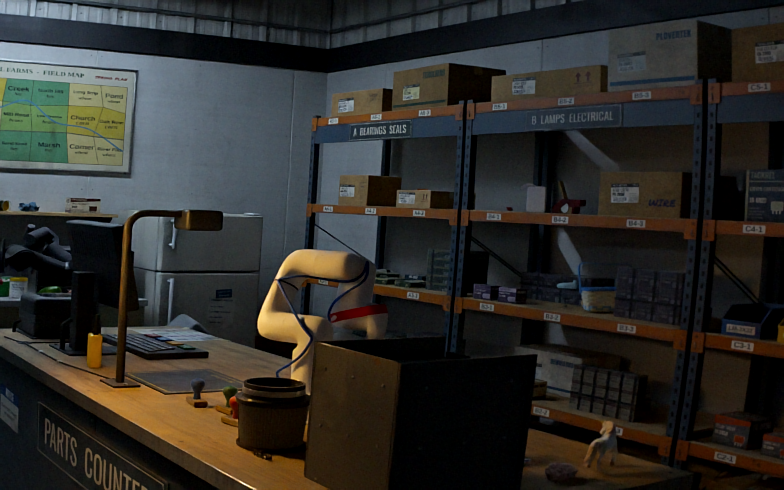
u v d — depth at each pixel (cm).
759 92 285.0
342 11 588.0
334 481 157.5
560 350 397.6
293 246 599.2
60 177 532.9
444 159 503.5
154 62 553.3
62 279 434.5
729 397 344.1
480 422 152.0
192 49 560.7
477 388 151.2
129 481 212.5
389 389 146.3
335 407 158.7
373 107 482.9
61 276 431.7
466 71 432.6
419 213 437.9
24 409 286.8
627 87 341.0
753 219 294.3
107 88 540.7
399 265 533.4
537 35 441.9
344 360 157.2
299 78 595.1
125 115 546.2
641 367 383.9
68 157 533.1
